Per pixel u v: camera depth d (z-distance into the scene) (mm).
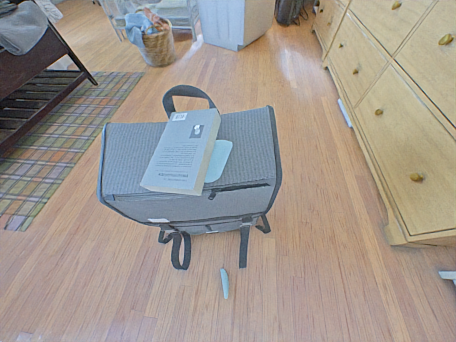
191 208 348
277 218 742
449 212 487
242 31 1507
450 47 519
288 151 949
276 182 306
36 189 868
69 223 769
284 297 588
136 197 304
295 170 877
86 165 953
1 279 655
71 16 2604
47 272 662
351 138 983
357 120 934
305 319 554
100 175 312
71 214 793
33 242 728
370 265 631
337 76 1191
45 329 567
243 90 1301
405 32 679
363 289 592
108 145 335
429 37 584
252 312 570
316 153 933
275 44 1738
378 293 584
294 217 742
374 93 821
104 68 1599
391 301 571
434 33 568
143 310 585
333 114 1106
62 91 1161
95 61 1691
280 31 1926
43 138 1081
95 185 876
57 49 1109
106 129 346
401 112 667
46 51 1051
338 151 934
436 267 619
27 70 970
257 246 683
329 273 622
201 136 279
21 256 699
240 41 1587
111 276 645
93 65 1644
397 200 653
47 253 701
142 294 610
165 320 567
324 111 1126
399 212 644
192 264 657
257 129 334
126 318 575
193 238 710
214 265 652
